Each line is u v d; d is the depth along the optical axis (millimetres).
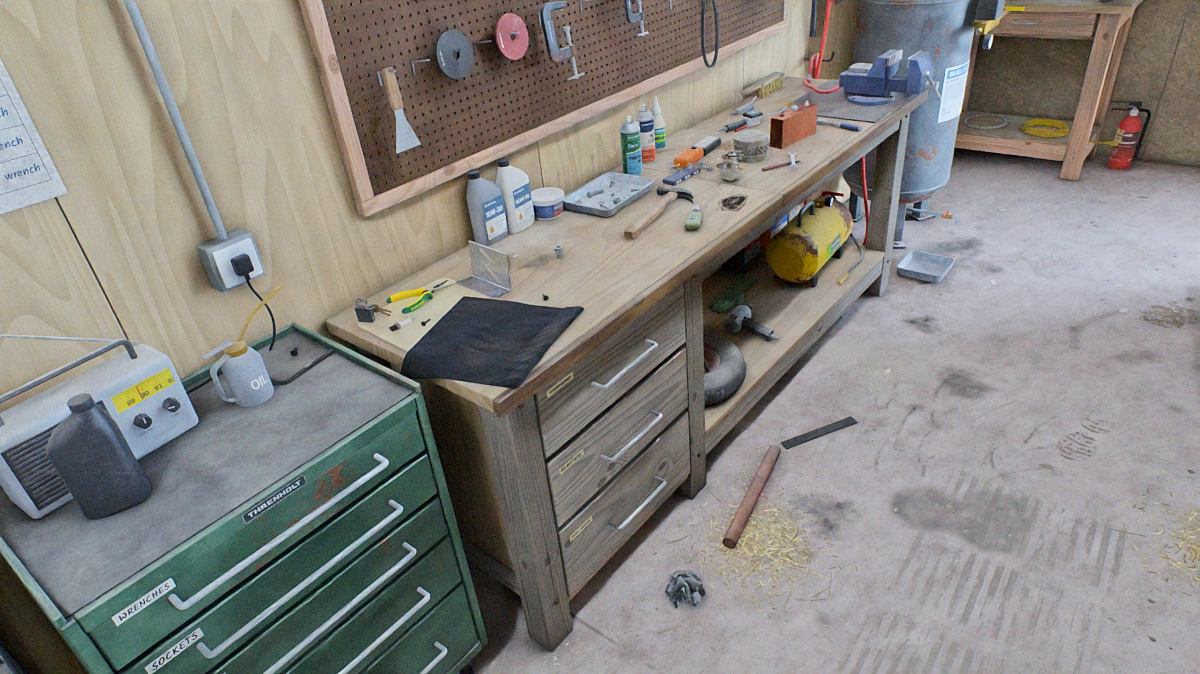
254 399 1521
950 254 3730
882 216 3261
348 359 1648
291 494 1352
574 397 1801
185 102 1506
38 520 1303
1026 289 3397
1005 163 4623
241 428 1471
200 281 1626
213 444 1437
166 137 1497
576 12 2235
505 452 1701
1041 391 2798
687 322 2132
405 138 1832
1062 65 4502
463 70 1912
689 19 2676
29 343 1416
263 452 1402
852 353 3102
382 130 1838
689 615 2120
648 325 1969
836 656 1977
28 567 1212
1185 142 4308
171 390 1428
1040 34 4095
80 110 1377
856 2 3746
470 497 1999
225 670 1352
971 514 2337
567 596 2065
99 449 1236
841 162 2553
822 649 1997
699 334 2207
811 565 2227
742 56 3067
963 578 2145
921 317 3282
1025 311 3250
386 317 1852
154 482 1359
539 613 1989
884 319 3295
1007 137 4437
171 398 1425
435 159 1984
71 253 1427
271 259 1736
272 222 1714
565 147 2399
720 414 2489
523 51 2050
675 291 2027
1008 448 2564
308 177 1751
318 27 1639
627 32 2437
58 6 1312
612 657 2031
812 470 2556
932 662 1940
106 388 1336
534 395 1691
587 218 2260
